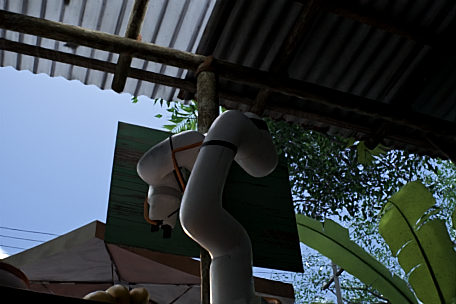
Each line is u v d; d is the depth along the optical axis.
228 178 1.862
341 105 2.318
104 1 2.059
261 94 2.367
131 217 1.617
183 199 1.008
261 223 1.775
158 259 2.410
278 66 2.241
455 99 2.519
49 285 3.087
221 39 2.237
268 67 2.353
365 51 2.307
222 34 2.221
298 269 1.697
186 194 1.007
